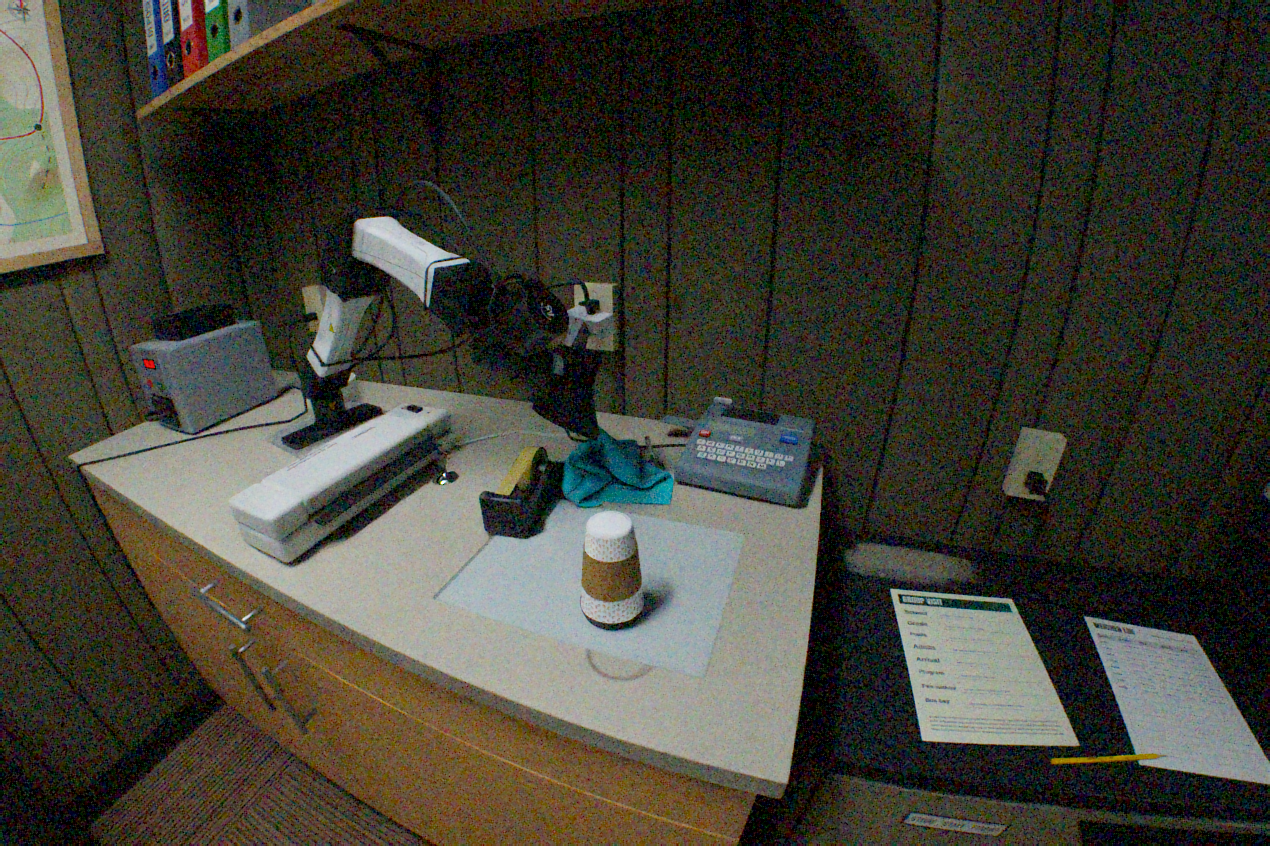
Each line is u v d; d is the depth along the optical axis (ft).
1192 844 1.135
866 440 2.659
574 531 2.013
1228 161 1.393
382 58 2.171
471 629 1.522
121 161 2.533
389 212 2.039
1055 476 2.324
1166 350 1.842
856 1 1.750
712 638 1.496
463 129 2.659
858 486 2.788
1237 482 1.886
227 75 2.147
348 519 2.004
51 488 2.481
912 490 2.677
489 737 1.570
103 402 2.798
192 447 2.707
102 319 2.692
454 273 1.751
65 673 2.549
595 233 2.693
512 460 2.579
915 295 2.257
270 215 3.484
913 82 1.833
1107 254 1.805
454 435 2.858
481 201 2.832
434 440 2.507
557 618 1.574
